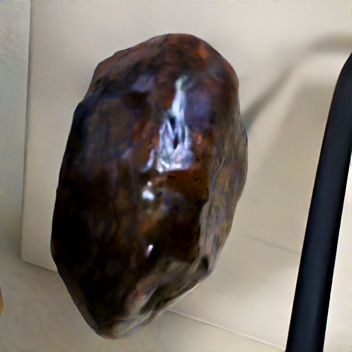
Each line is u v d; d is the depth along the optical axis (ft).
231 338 0.708
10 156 0.778
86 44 0.435
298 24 0.381
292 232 0.538
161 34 0.412
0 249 0.709
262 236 0.553
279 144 0.462
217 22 0.394
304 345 0.208
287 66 0.407
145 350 0.680
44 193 0.586
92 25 0.421
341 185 0.243
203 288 0.645
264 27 0.389
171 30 0.408
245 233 0.555
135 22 0.410
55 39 0.439
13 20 0.903
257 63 0.411
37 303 0.684
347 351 0.670
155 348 0.684
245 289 0.626
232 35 0.399
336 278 0.573
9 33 0.888
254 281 0.611
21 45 0.880
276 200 0.511
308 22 0.378
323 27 0.378
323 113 0.429
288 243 0.551
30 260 0.692
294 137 0.453
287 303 0.627
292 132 0.450
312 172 0.476
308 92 0.418
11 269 0.699
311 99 0.422
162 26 0.407
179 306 0.687
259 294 0.627
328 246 0.227
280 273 0.589
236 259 0.590
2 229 0.723
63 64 0.455
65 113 0.495
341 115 0.261
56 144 0.527
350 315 0.615
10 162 0.773
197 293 0.656
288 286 0.603
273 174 0.488
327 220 0.233
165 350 0.685
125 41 0.424
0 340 0.654
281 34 0.389
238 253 0.582
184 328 0.703
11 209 0.739
